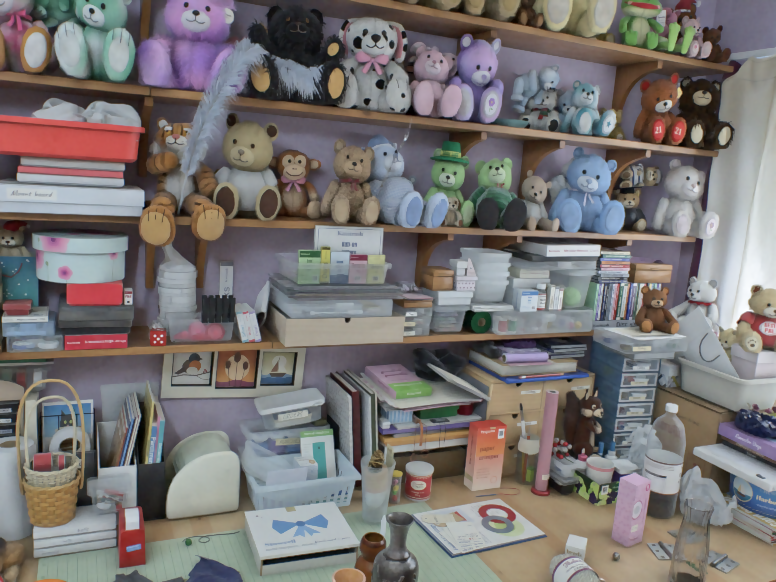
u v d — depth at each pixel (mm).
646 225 2318
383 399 1922
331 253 1751
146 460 1697
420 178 2091
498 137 2145
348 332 1793
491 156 2179
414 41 1998
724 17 2411
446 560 1631
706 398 2094
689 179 2246
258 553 1518
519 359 2050
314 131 1926
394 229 1846
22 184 1438
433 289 1943
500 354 2126
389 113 1777
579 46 2021
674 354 2253
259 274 1941
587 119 1960
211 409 1959
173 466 1844
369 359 2139
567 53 2144
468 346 2283
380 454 1770
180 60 1541
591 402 2078
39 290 1673
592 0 1876
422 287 2027
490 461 2013
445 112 1747
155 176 1775
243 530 1696
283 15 1655
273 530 1619
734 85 2241
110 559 1531
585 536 1795
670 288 2618
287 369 2016
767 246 2133
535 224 2000
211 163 1827
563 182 2219
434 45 2026
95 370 1806
